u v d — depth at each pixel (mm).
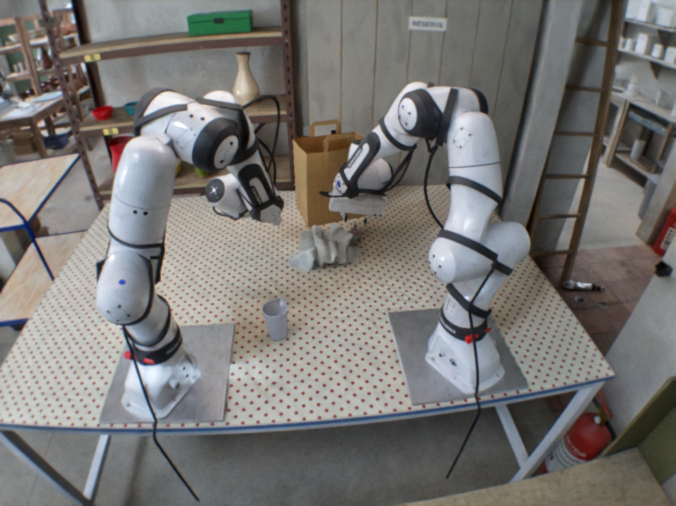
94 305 1183
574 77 2090
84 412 871
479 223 784
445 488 1517
